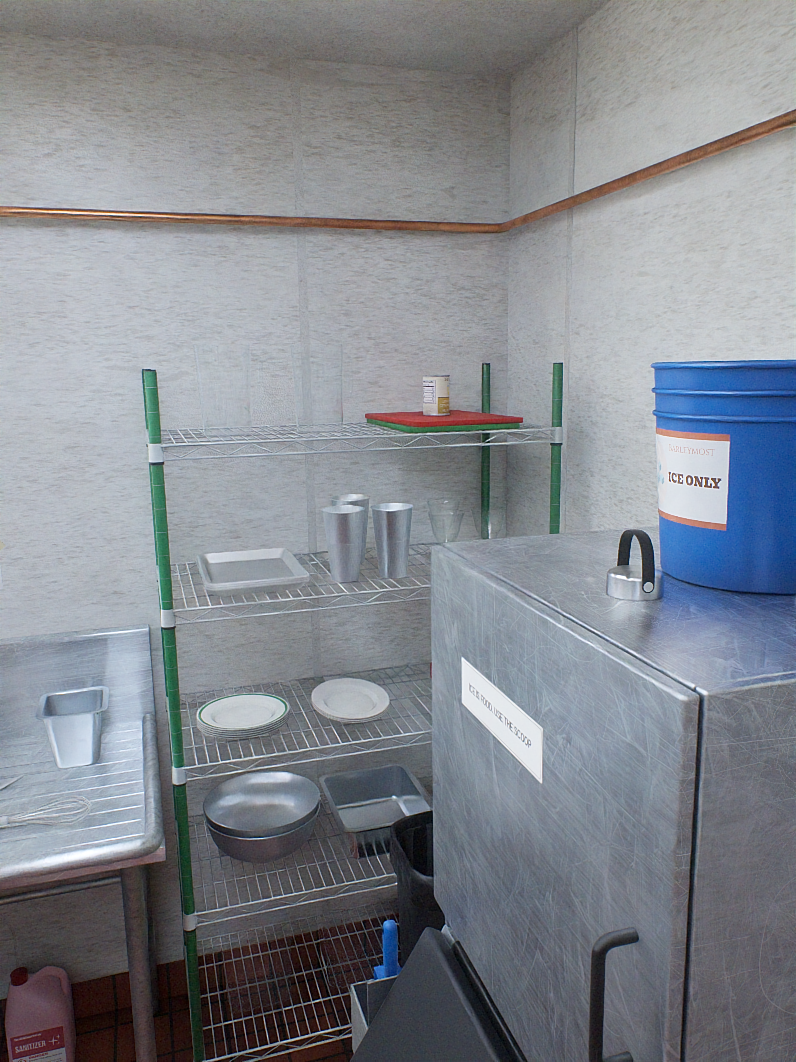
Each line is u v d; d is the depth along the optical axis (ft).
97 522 7.249
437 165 7.553
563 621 2.609
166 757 7.813
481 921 3.449
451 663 3.565
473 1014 3.516
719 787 2.088
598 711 2.405
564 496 7.188
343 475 7.820
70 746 6.658
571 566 3.274
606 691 2.354
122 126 6.752
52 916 7.770
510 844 3.097
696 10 5.165
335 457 7.766
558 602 2.791
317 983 8.385
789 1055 2.337
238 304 7.264
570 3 6.057
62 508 7.144
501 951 3.262
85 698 7.062
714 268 5.171
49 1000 7.227
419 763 8.618
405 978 4.000
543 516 7.614
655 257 5.733
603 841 2.434
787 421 2.663
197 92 6.867
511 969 3.178
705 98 5.141
